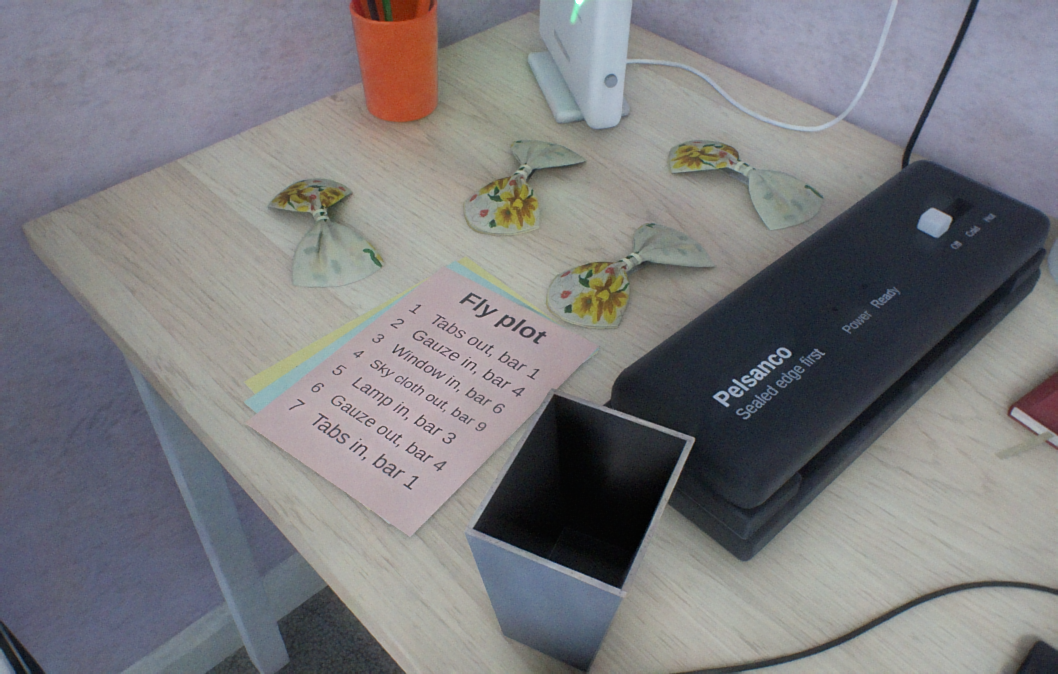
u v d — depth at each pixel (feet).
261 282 2.262
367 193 2.521
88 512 3.209
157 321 2.164
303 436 1.910
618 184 2.553
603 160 2.634
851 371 1.719
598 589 1.310
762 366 1.726
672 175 2.583
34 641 3.362
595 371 2.055
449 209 2.471
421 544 1.740
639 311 2.192
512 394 1.993
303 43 2.798
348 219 2.439
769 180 2.469
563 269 2.299
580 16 2.562
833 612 1.643
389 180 2.564
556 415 1.592
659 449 1.532
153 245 2.362
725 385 1.693
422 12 2.584
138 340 2.120
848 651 1.592
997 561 1.717
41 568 3.198
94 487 3.167
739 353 1.751
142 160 2.639
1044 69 2.355
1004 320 2.173
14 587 3.160
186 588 3.798
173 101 2.607
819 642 1.603
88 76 2.406
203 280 2.267
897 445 1.909
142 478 3.299
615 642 1.602
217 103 2.706
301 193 2.439
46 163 2.452
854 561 1.716
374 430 1.921
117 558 3.428
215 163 2.620
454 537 1.751
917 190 2.120
